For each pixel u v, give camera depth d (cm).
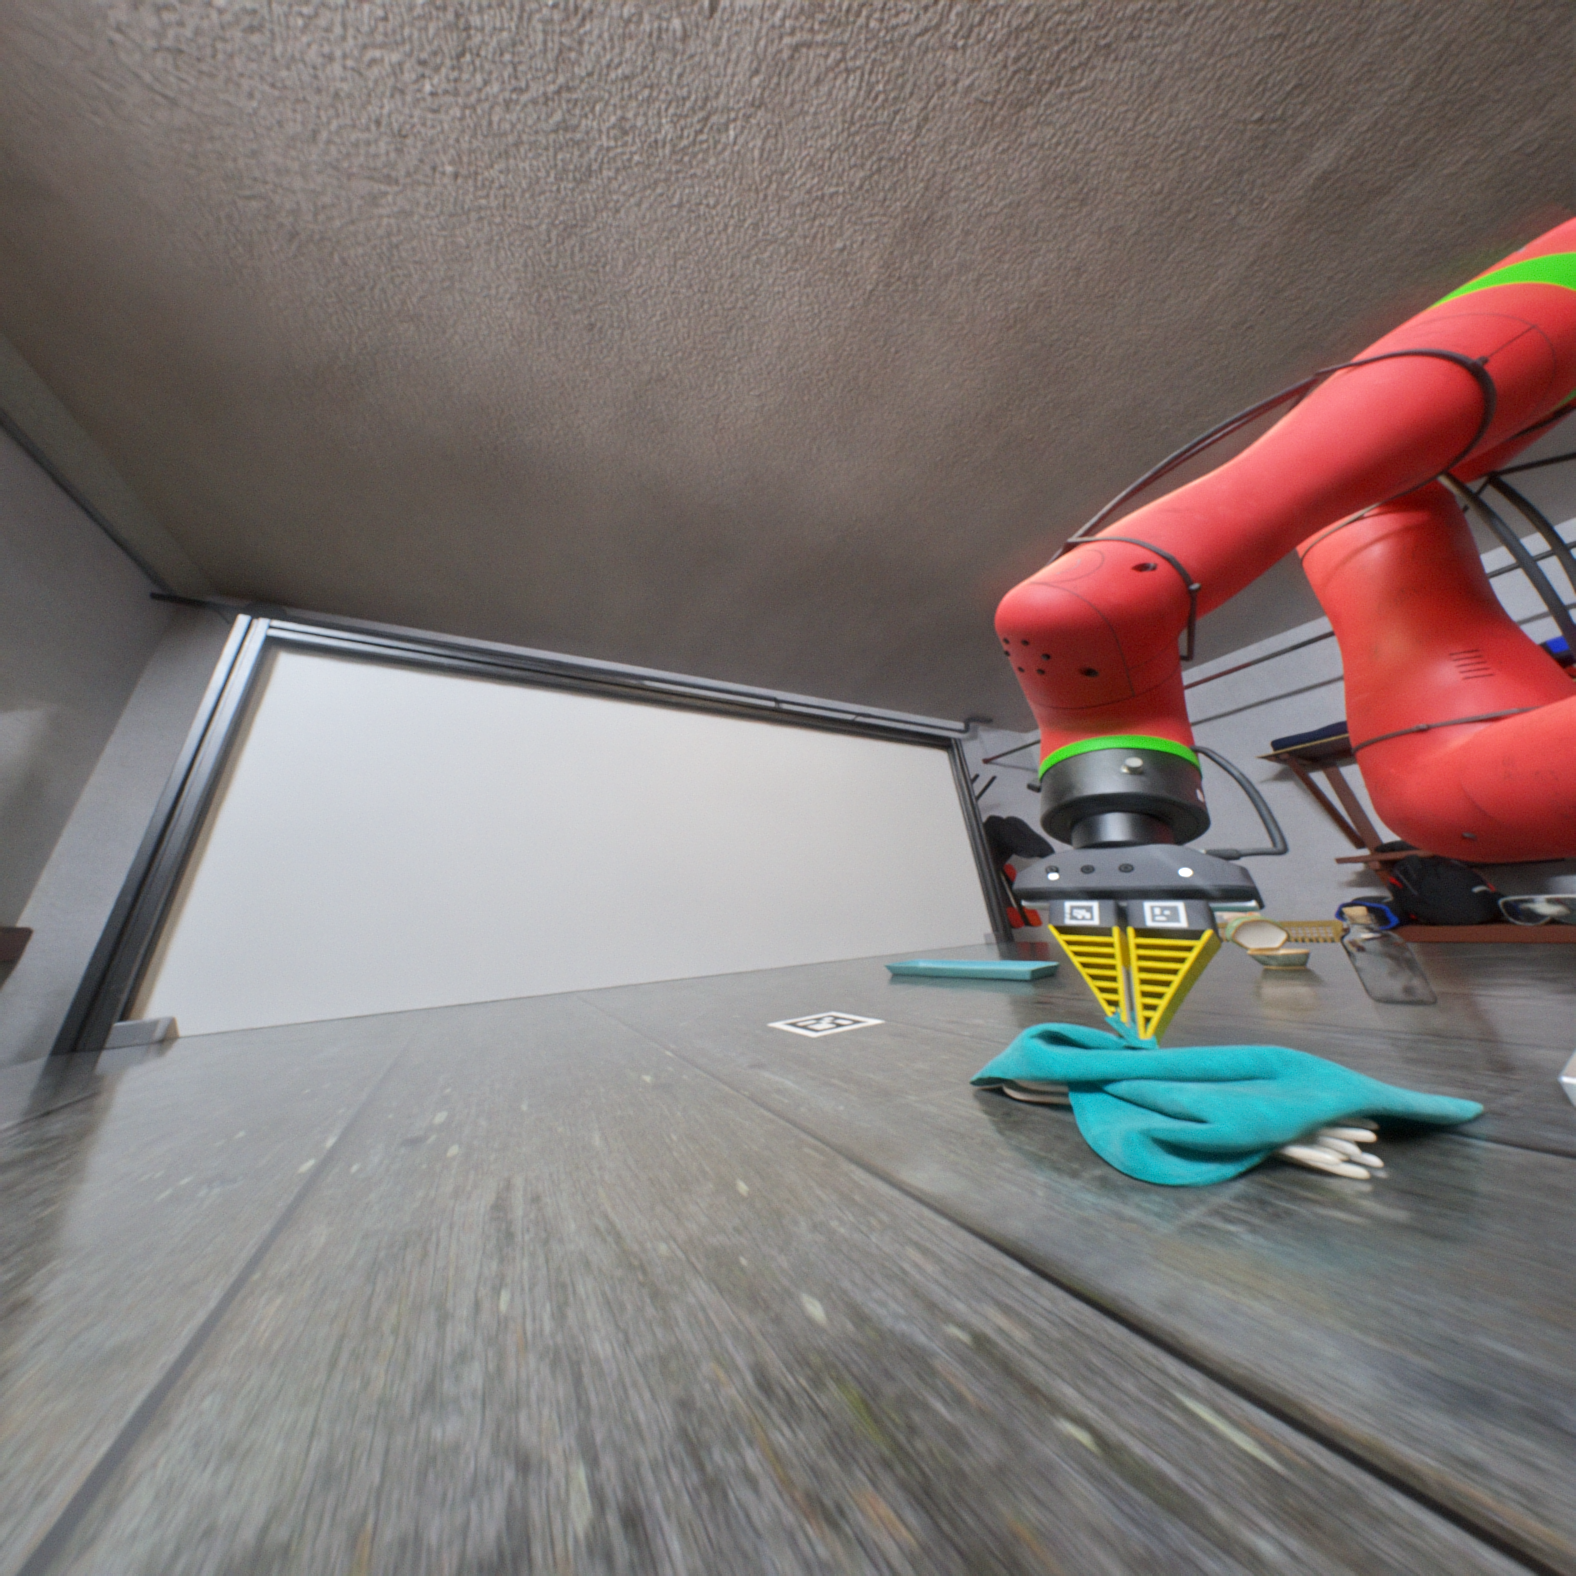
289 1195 21.5
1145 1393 10.5
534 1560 8.4
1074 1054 24.2
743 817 122.2
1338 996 46.7
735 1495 9.1
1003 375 107.3
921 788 157.4
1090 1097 23.4
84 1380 12.6
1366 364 32.3
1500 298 29.9
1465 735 38.3
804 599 178.2
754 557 156.1
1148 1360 11.2
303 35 62.2
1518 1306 12.0
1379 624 45.0
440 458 117.7
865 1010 54.8
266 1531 9.0
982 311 95.6
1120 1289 13.3
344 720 90.4
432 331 93.1
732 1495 9.1
